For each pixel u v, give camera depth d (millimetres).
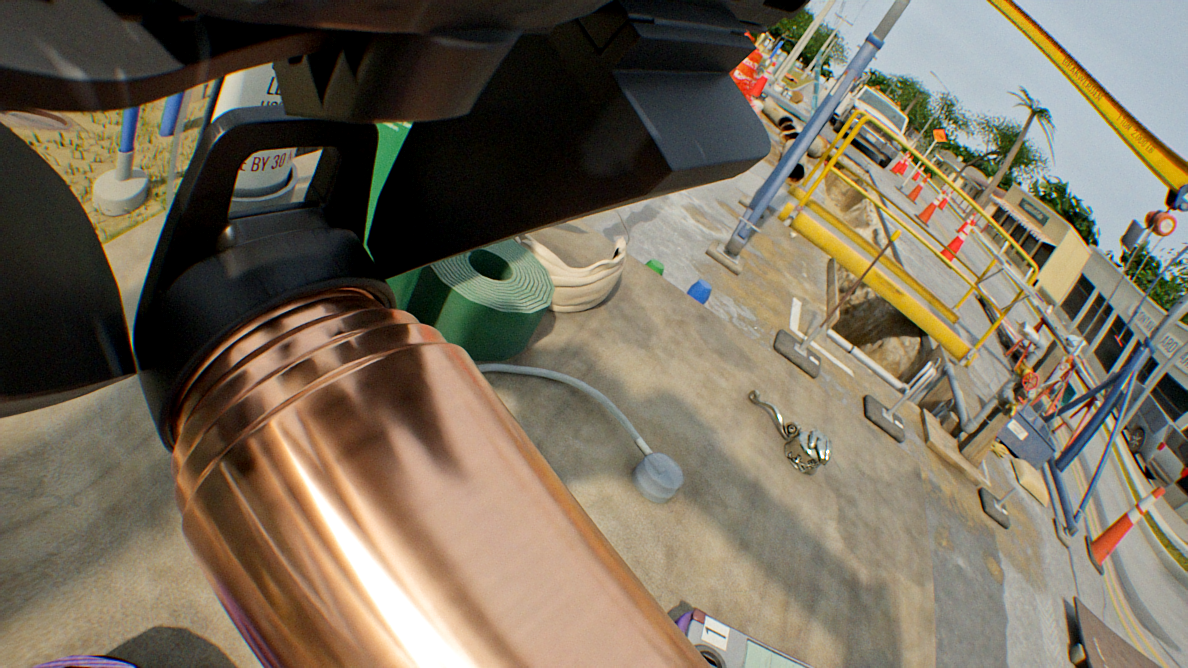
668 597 362
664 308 639
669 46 80
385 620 76
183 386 91
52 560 170
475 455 95
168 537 218
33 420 200
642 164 82
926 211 11914
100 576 177
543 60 87
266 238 96
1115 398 3486
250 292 90
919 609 478
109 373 61
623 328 568
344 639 75
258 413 82
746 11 95
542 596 87
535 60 88
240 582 77
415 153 111
